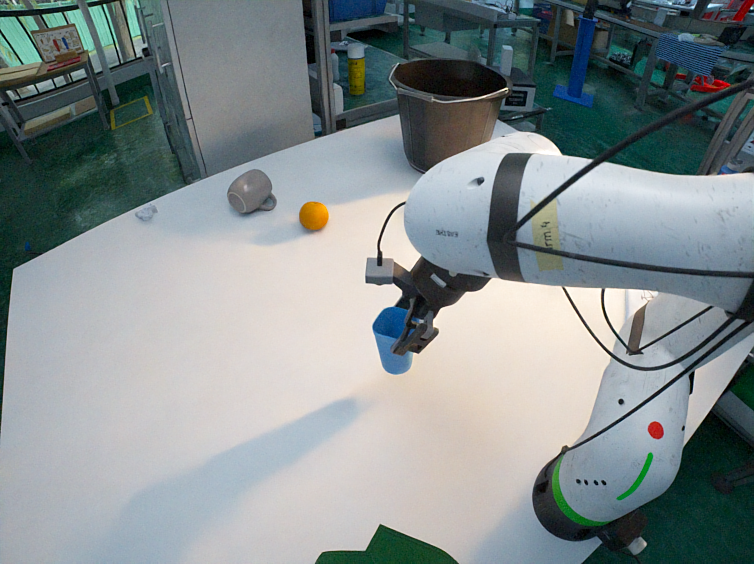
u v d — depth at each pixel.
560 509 0.516
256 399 0.725
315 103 1.536
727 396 1.198
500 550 0.536
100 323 0.840
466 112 0.986
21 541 0.521
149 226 1.068
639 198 0.247
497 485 0.610
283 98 1.313
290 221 1.057
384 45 4.580
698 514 1.161
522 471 0.623
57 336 0.812
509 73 2.536
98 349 0.791
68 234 2.330
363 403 0.720
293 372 0.763
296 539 0.558
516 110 2.604
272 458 0.650
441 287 0.537
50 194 2.701
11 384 0.718
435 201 0.327
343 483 0.623
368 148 1.295
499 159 0.315
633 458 0.385
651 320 0.500
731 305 0.225
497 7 3.167
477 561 0.527
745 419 1.157
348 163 1.236
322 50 1.243
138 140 3.157
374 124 1.411
